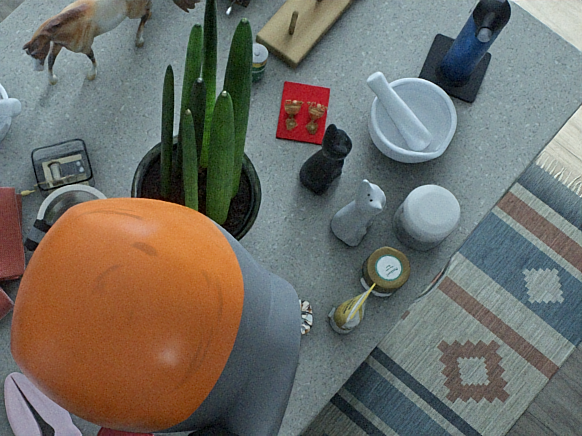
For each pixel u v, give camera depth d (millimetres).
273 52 1003
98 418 413
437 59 1005
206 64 642
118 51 1008
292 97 992
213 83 669
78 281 378
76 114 987
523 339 1849
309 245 949
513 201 1931
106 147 976
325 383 909
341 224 920
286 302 449
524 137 986
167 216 413
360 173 972
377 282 897
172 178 845
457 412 1806
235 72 601
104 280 377
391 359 1835
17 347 402
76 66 1002
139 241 386
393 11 1026
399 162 976
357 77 1003
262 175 970
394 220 946
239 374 428
